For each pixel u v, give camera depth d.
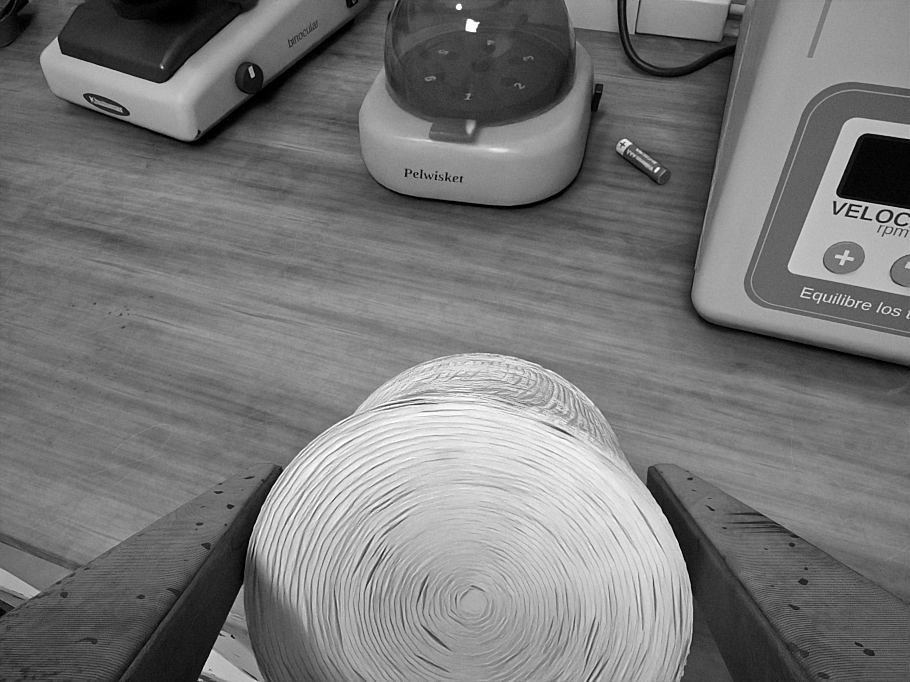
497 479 0.100
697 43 0.546
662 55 0.537
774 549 0.095
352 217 0.434
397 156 0.410
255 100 0.528
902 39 0.237
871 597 0.082
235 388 0.353
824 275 0.300
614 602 0.102
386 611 0.105
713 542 0.098
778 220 0.292
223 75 0.476
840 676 0.069
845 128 0.261
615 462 0.098
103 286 0.406
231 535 0.100
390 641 0.105
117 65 0.477
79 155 0.494
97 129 0.515
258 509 0.113
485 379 0.116
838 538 0.286
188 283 0.404
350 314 0.381
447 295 0.386
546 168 0.403
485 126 0.405
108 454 0.332
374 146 0.418
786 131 0.269
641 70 0.524
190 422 0.341
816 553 0.093
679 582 0.101
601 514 0.100
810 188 0.279
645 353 0.353
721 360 0.348
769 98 0.265
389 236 0.420
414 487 0.102
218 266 0.412
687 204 0.424
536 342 0.361
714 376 0.342
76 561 0.299
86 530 0.307
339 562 0.103
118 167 0.482
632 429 0.325
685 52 0.538
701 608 0.098
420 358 0.359
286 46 0.520
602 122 0.484
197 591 0.087
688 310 0.370
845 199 0.277
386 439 0.100
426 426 0.100
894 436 0.315
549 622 0.103
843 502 0.296
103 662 0.071
